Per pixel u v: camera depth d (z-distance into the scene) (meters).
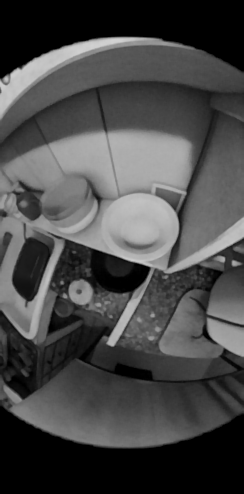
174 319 0.428
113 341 0.432
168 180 0.228
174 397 0.196
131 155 0.198
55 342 0.660
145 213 0.304
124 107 0.102
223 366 0.701
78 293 0.452
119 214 0.288
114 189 0.316
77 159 0.235
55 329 0.773
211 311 0.124
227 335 0.076
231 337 0.069
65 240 0.644
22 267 0.646
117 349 0.918
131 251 0.247
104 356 0.885
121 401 0.183
